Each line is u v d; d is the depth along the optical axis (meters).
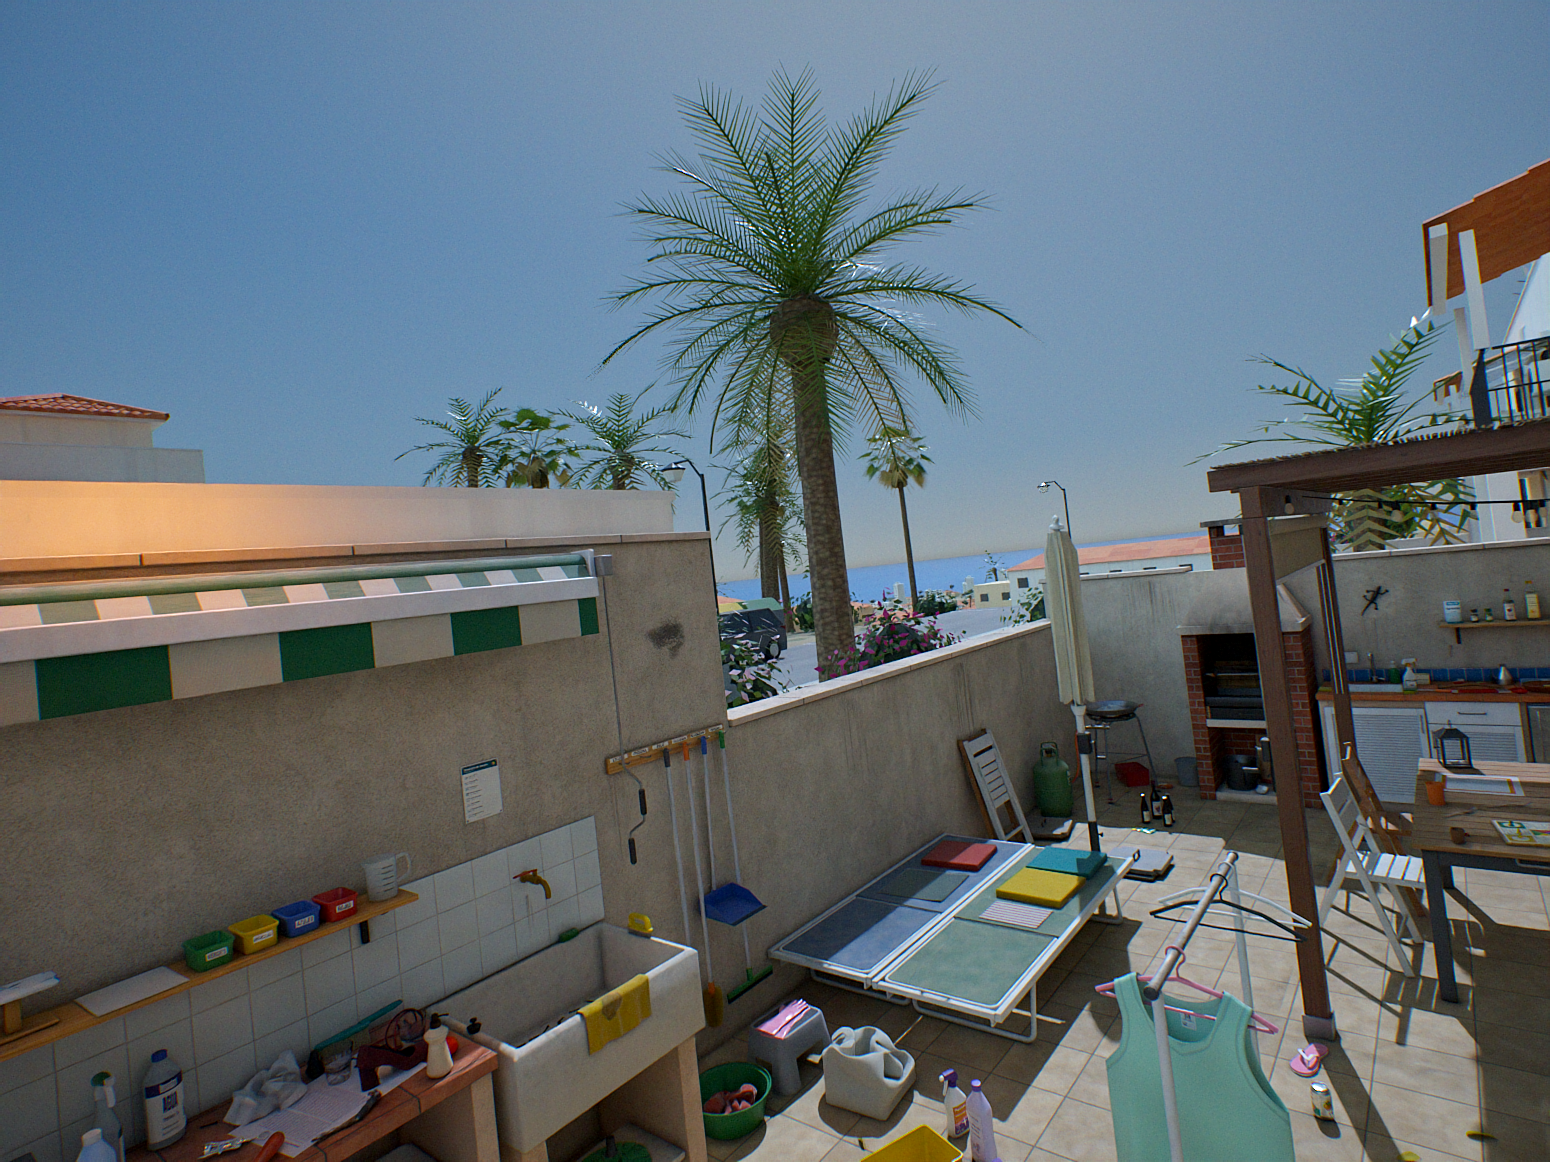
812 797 4.749
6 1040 1.995
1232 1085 1.911
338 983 2.710
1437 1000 3.743
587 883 3.497
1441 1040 3.462
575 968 3.363
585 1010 2.761
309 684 2.741
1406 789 6.021
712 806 4.124
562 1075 2.657
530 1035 3.145
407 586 2.852
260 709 2.622
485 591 3.026
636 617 3.867
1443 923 3.721
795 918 4.525
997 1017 3.487
